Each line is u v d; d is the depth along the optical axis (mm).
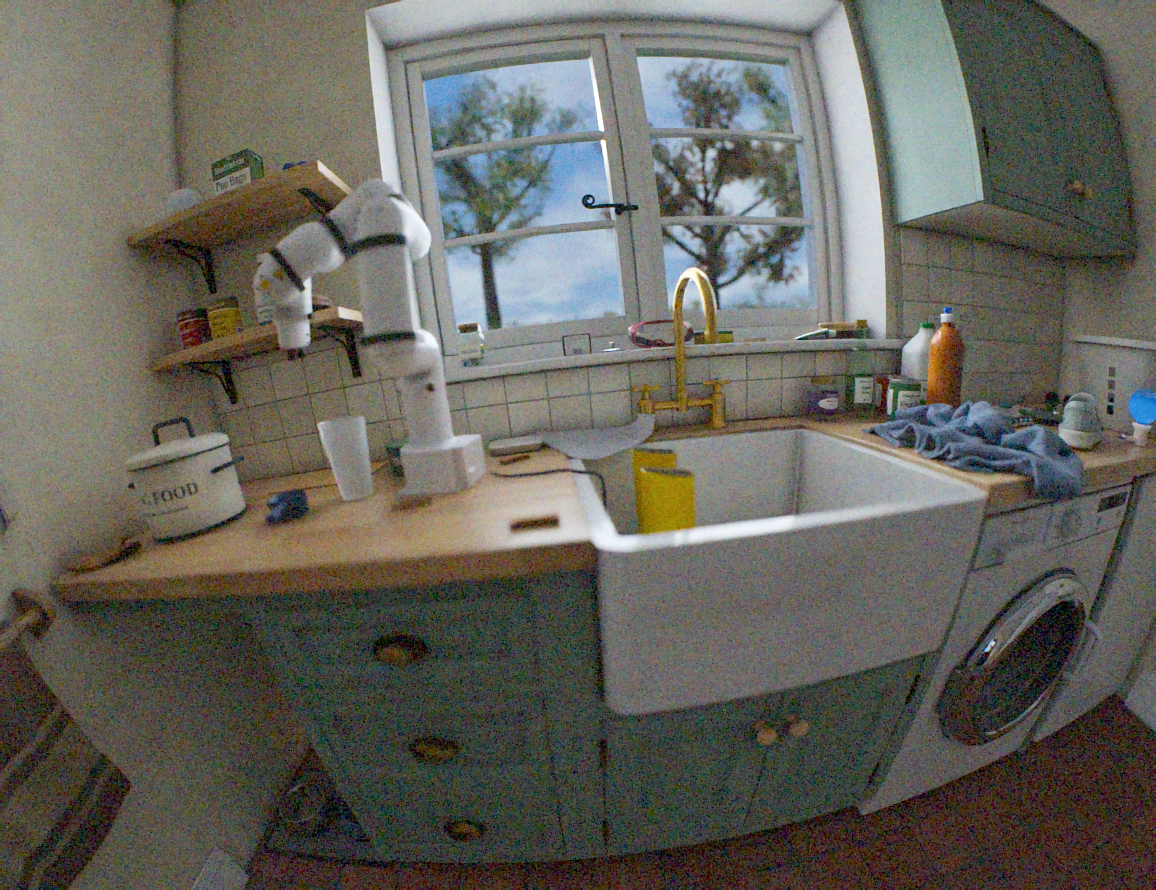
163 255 812
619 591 477
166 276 830
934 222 753
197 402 960
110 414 690
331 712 617
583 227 1063
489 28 833
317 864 852
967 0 361
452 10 744
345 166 834
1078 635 532
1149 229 417
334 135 806
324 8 675
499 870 838
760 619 488
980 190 543
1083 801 498
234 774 891
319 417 1037
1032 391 935
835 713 614
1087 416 471
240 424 1044
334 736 637
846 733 634
